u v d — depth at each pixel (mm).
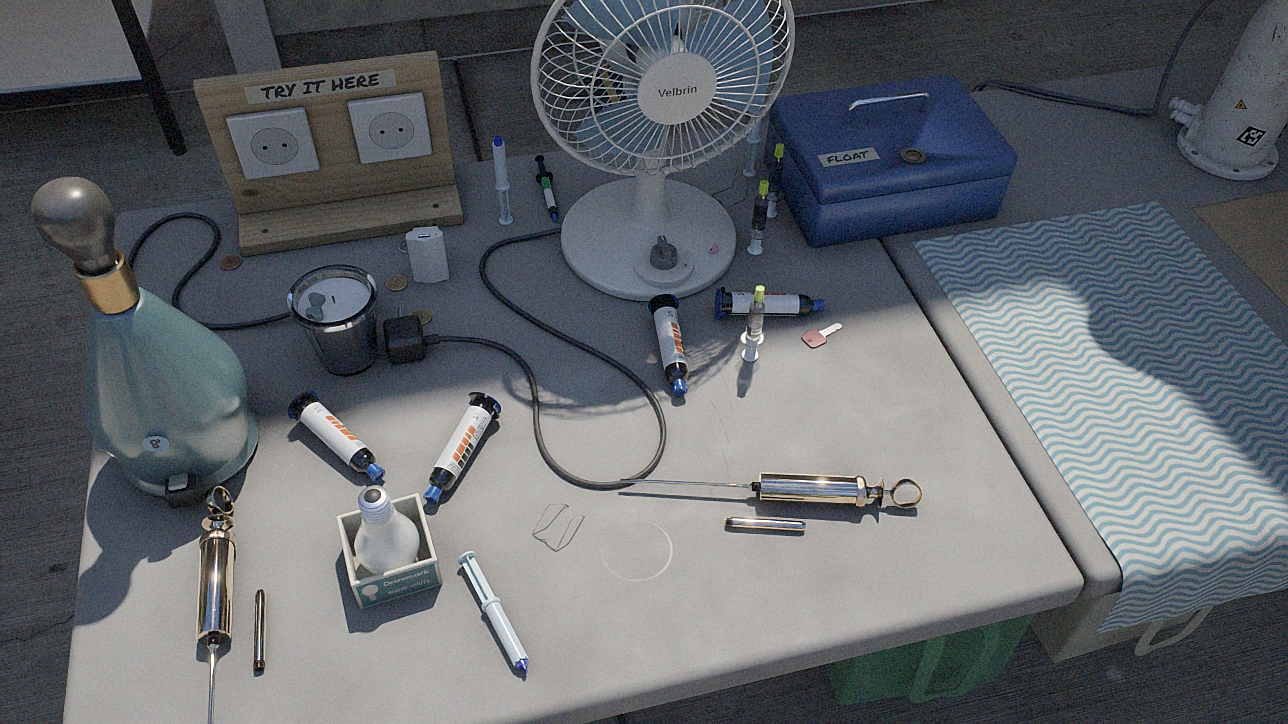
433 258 1159
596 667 884
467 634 901
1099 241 1257
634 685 875
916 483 982
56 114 2601
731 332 1145
